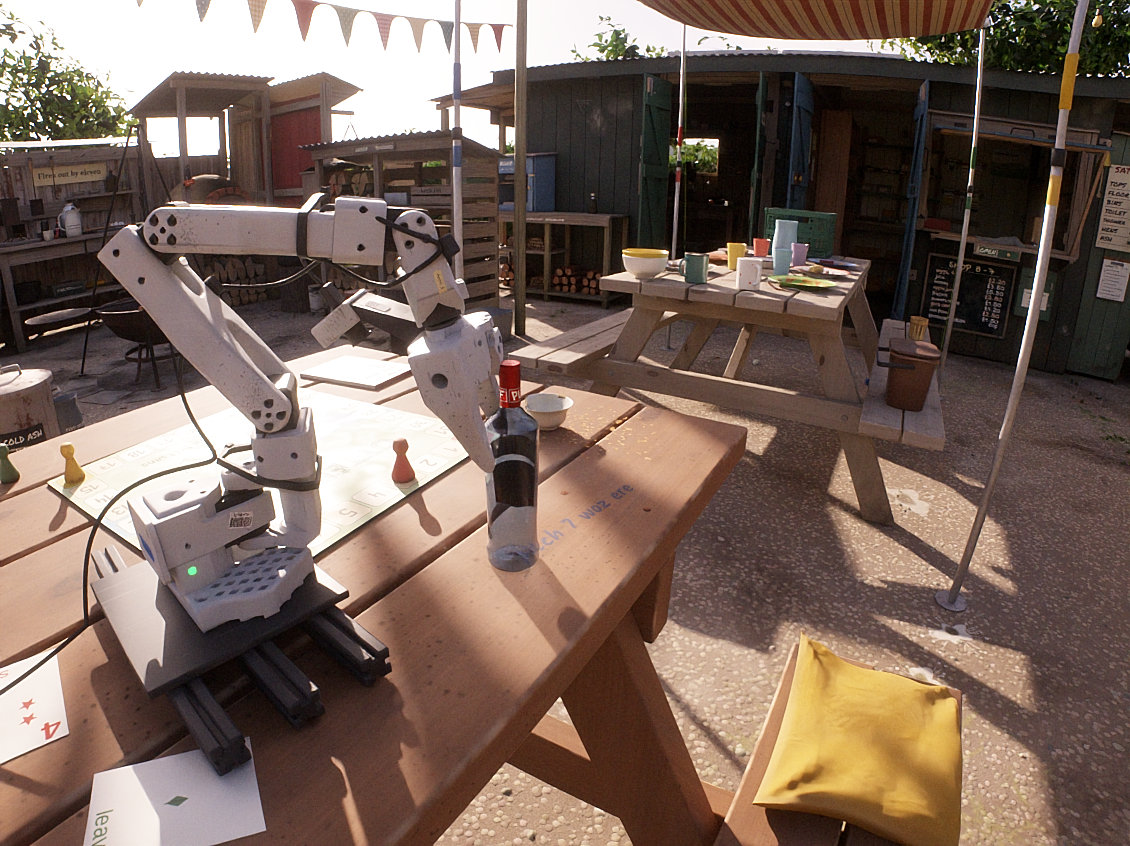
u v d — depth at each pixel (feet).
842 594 5.126
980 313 13.181
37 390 6.084
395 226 1.028
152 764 0.842
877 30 7.040
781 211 8.972
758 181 14.277
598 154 17.109
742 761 3.513
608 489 1.863
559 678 1.195
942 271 13.381
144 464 1.893
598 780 2.150
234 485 1.149
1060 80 10.032
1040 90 10.316
